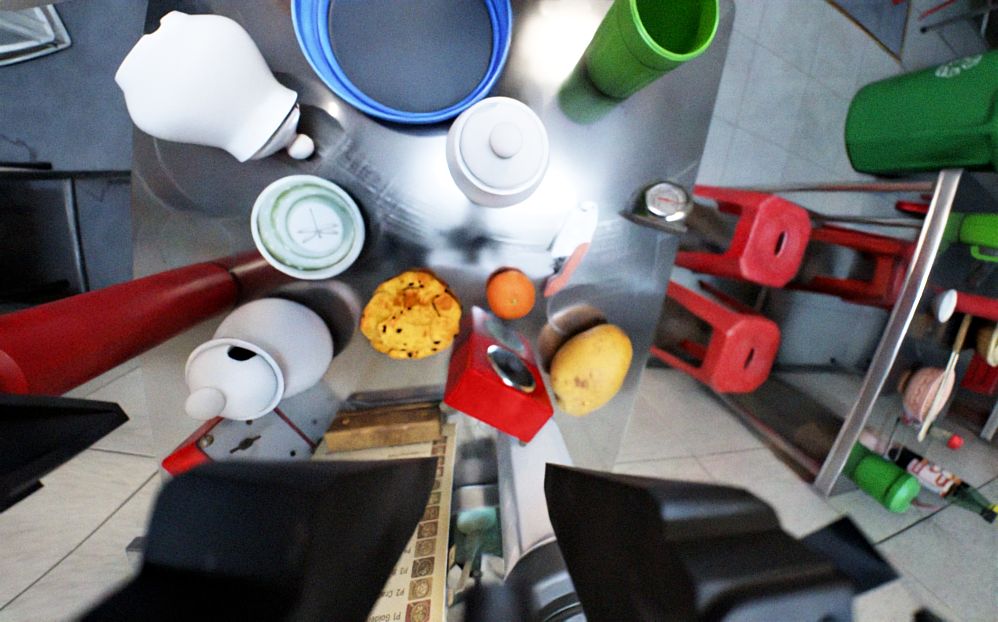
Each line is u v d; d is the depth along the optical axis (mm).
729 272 851
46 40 551
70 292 706
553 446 292
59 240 674
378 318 260
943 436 712
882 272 1036
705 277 1330
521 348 329
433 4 234
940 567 487
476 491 338
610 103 298
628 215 330
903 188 629
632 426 818
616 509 62
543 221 305
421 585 169
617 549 58
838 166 1428
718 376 852
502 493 270
